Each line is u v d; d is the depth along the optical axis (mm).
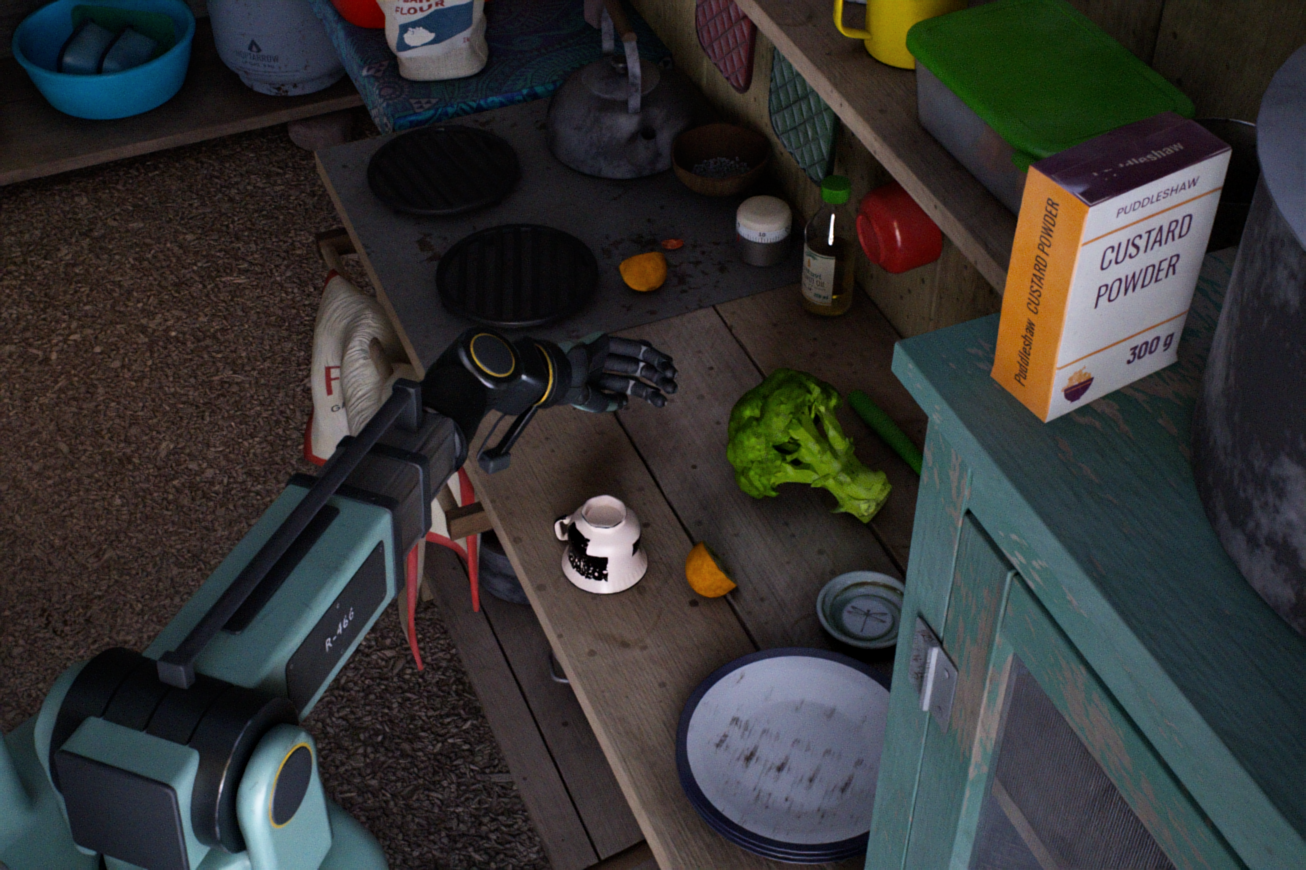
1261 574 782
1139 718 835
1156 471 855
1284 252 720
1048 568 879
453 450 1539
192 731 1191
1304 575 755
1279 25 1287
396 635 2790
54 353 3299
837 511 1771
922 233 1817
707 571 1689
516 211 2188
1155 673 771
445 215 2184
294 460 3085
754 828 1485
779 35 1591
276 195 3667
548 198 2208
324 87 3814
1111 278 836
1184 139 829
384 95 2387
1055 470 856
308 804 1260
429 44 2359
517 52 2462
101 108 3696
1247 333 764
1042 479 852
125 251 3532
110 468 3075
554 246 2104
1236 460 785
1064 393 875
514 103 2403
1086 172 810
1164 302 873
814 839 1477
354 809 2551
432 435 1500
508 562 2561
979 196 1397
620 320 2031
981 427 879
